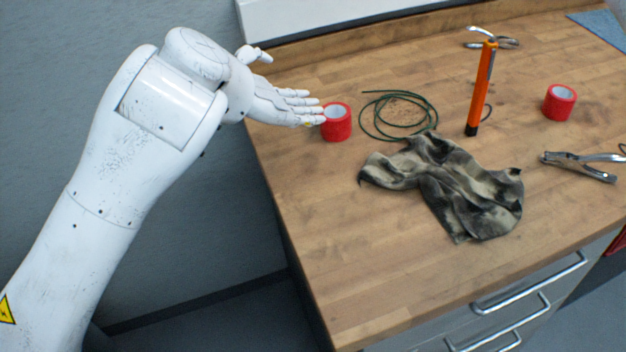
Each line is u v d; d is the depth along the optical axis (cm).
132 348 141.2
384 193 63.0
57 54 71.6
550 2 100.0
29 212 94.2
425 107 76.6
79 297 33.5
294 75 88.4
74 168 90.7
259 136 75.3
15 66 69.7
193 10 75.8
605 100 73.9
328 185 65.3
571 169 62.4
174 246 121.6
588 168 61.4
